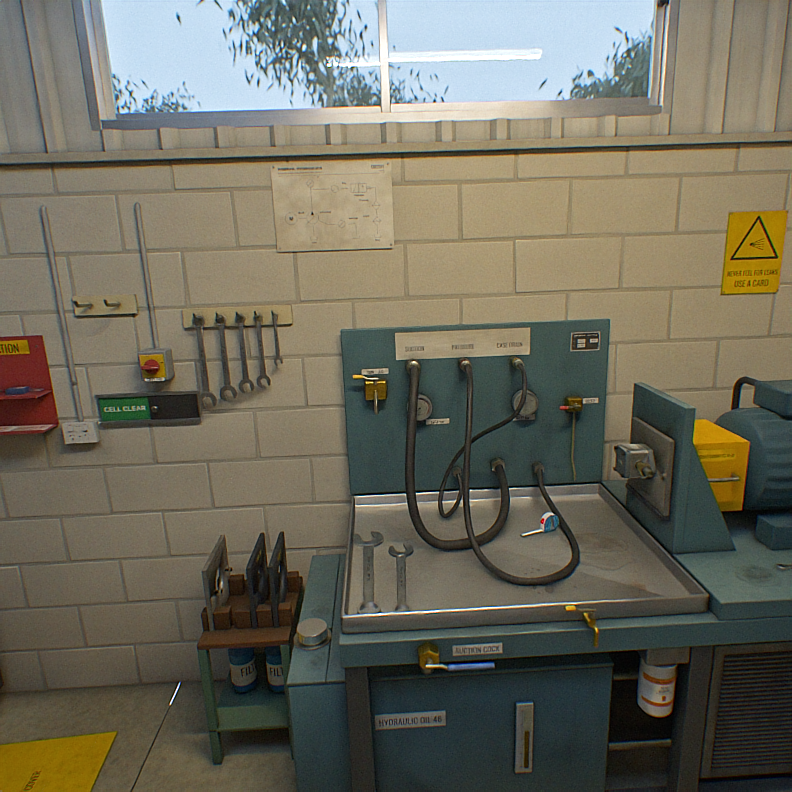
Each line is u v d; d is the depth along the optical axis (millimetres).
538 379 2186
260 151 1960
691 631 1525
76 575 2345
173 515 2300
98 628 2408
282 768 2054
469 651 1508
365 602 1610
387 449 2227
